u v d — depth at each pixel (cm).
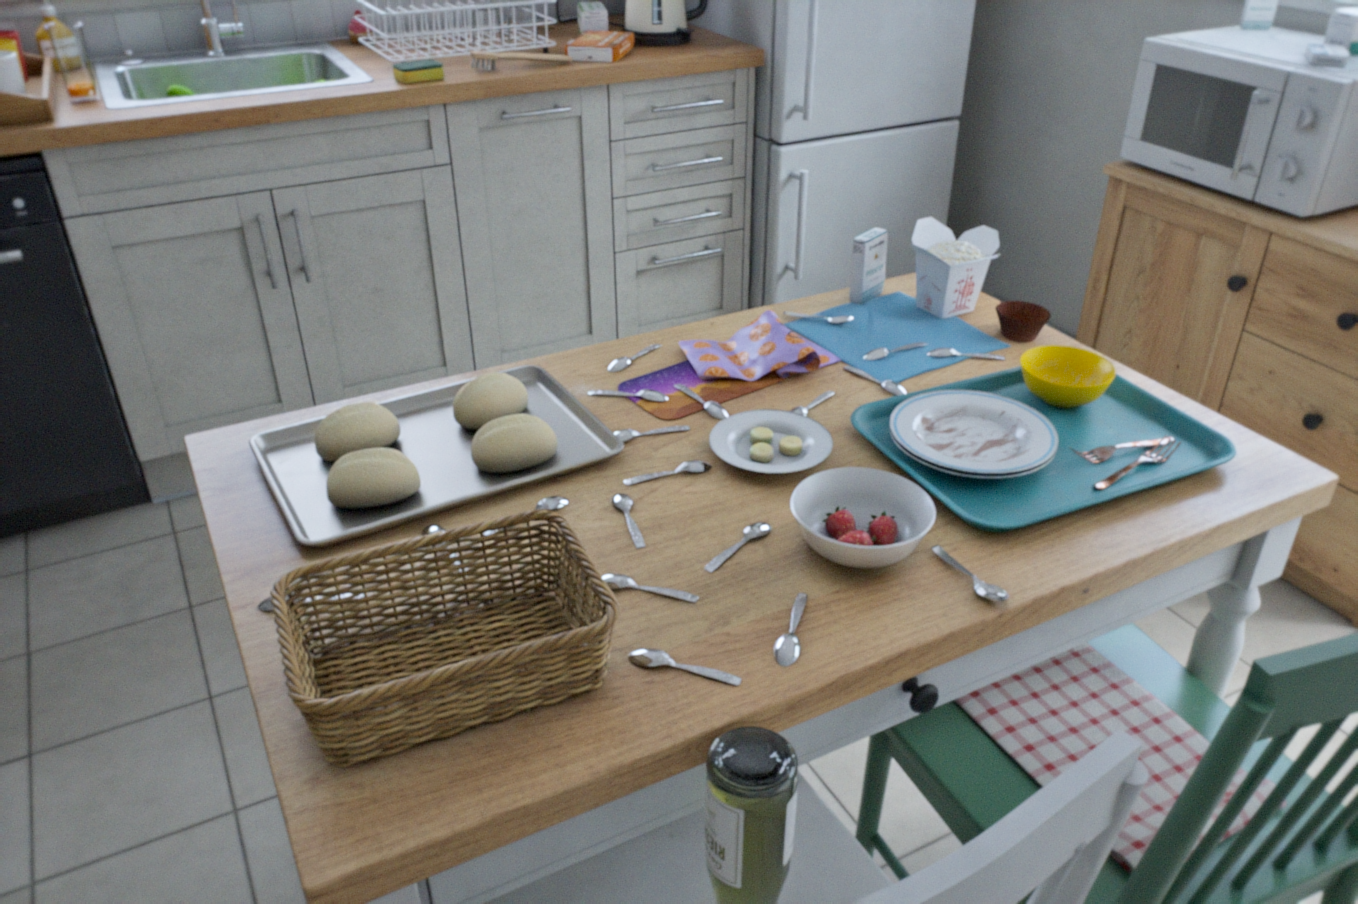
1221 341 228.7
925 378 148.8
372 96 228.2
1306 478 127.2
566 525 103.3
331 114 225.9
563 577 104.3
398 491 120.6
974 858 67.6
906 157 297.0
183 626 219.4
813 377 149.0
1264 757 89.9
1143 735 132.5
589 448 132.5
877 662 100.2
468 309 266.5
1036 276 326.8
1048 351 145.4
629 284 284.9
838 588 109.4
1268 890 114.5
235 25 257.5
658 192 276.2
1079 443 133.3
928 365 151.7
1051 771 127.6
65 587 230.1
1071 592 110.6
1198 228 226.8
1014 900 73.0
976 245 166.1
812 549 115.1
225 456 131.0
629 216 276.3
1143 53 230.0
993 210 336.1
